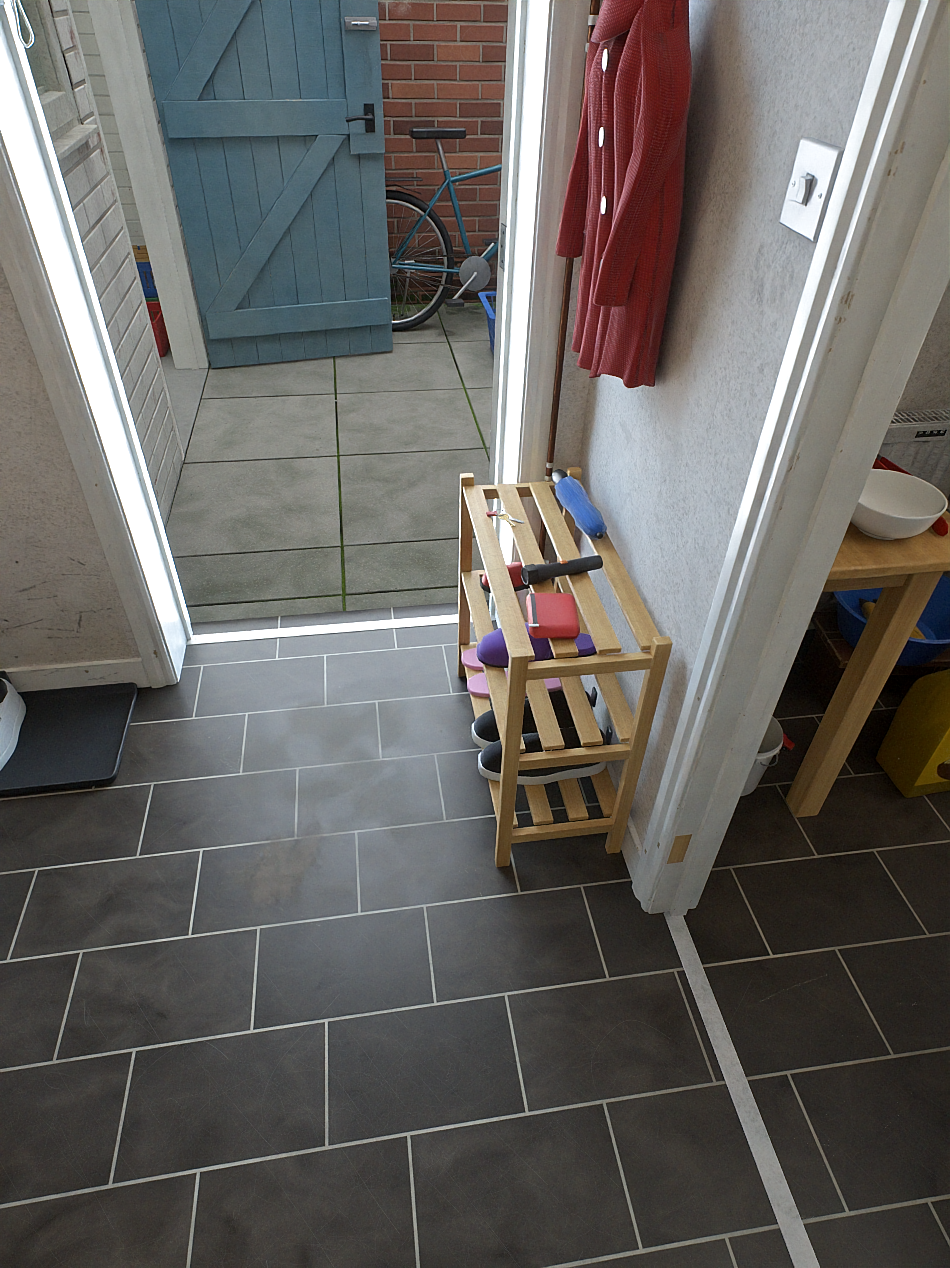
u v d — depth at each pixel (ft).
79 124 7.168
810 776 5.609
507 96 5.244
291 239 11.357
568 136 4.535
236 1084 4.396
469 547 6.057
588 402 5.649
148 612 6.277
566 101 4.428
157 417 8.830
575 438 5.872
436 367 12.453
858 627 6.168
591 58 3.956
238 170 10.629
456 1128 4.251
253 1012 4.695
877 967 4.996
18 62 4.446
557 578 6.164
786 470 3.072
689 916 5.230
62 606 6.159
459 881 5.392
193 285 11.606
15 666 6.472
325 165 10.860
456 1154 4.159
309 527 8.795
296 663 7.055
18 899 5.233
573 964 4.959
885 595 4.638
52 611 6.176
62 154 6.183
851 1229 3.962
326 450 10.214
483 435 10.649
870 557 4.150
